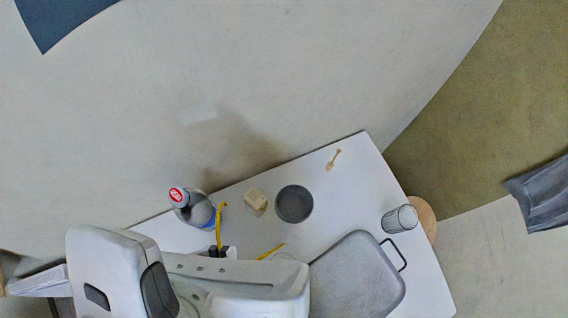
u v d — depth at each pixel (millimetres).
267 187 549
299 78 319
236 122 346
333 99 423
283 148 524
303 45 258
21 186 129
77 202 264
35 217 191
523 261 402
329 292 448
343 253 492
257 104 330
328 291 449
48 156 152
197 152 364
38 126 114
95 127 186
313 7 204
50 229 252
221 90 266
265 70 272
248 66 251
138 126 235
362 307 434
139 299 55
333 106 449
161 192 417
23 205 148
